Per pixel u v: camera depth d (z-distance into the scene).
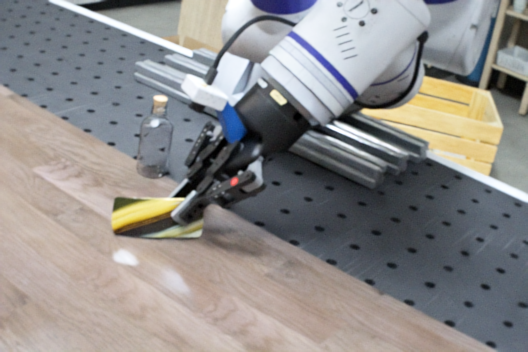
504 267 0.885
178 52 1.400
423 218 0.967
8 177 0.879
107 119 1.079
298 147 1.072
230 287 0.761
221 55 0.761
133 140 1.031
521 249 0.933
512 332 0.763
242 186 0.773
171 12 4.318
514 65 3.710
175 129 1.086
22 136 0.983
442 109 3.014
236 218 0.887
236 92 1.106
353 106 1.188
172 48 1.426
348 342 0.710
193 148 0.852
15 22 1.426
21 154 0.937
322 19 0.772
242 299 0.746
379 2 0.756
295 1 0.878
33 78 1.176
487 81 3.821
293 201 0.950
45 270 0.728
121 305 0.703
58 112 1.073
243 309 0.731
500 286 0.844
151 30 3.938
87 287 0.717
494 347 0.742
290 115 0.782
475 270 0.869
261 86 0.792
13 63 1.223
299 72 0.765
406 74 0.863
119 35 1.441
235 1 0.935
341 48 0.761
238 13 0.930
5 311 0.659
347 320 0.742
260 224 0.893
